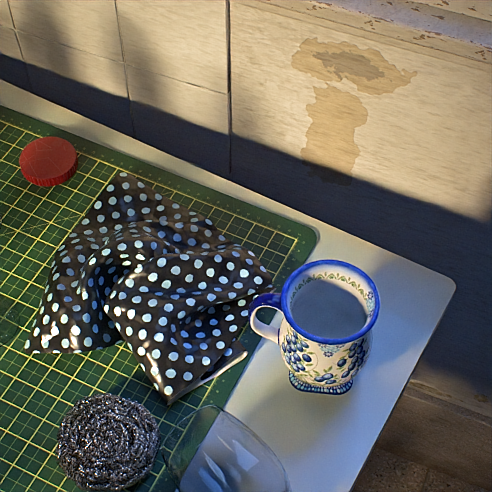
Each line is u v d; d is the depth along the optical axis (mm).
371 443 920
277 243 1054
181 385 927
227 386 953
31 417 934
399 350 979
